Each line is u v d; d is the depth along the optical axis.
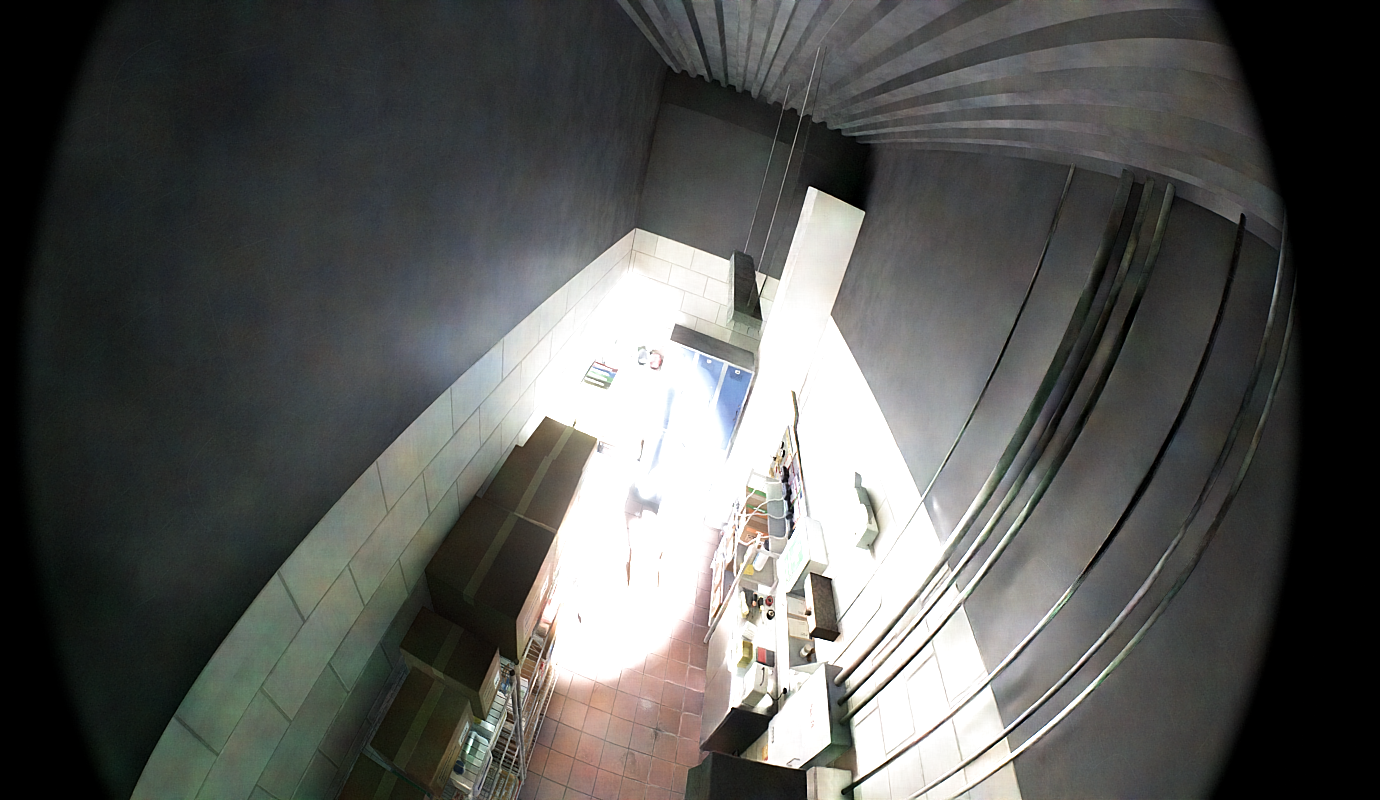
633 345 4.460
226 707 0.465
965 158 1.646
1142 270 0.608
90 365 0.190
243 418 0.531
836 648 1.923
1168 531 0.443
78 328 0.159
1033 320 1.090
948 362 1.606
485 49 0.955
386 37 0.615
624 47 2.048
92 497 0.196
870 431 2.250
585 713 2.826
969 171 1.603
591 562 3.096
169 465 0.365
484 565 1.440
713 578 3.883
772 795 0.415
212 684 0.436
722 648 2.959
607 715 2.860
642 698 3.044
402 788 0.859
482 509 1.634
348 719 0.954
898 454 1.880
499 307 1.574
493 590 1.375
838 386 2.926
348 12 0.496
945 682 1.096
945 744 0.975
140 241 0.252
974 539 1.189
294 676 0.709
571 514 1.980
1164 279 0.525
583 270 2.603
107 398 0.228
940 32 0.768
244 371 0.519
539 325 2.092
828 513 2.542
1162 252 0.528
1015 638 0.865
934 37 0.807
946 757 0.944
